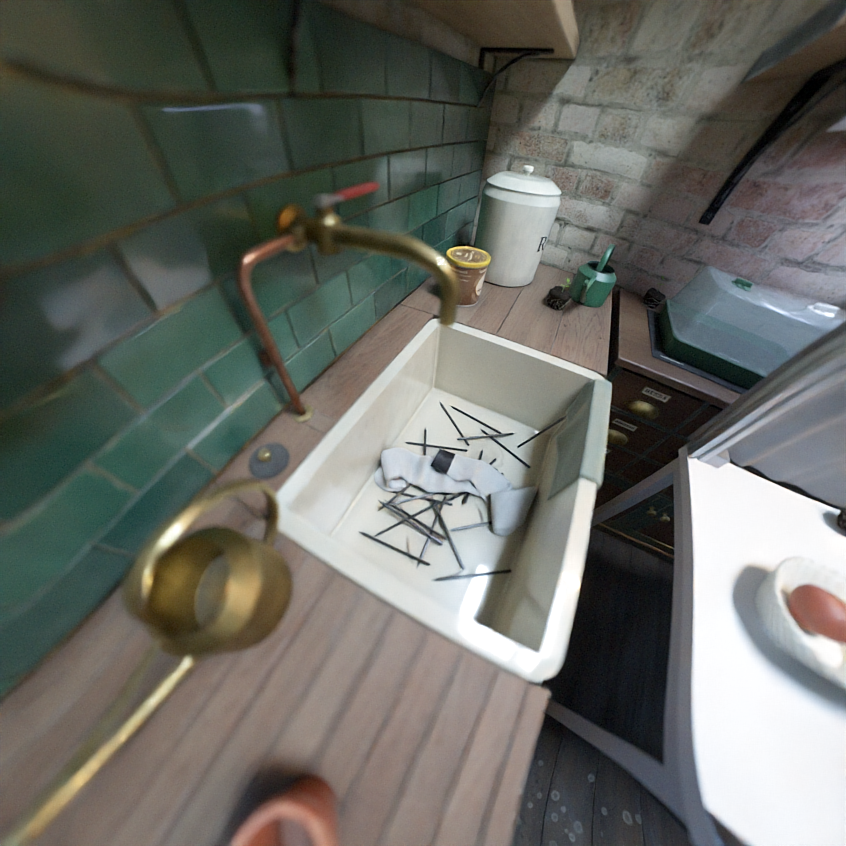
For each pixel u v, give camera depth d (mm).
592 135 619
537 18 345
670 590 1087
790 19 420
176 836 193
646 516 1005
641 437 769
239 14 189
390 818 204
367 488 655
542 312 726
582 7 479
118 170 171
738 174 521
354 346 608
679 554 480
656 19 455
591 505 407
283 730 243
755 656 338
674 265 735
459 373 762
